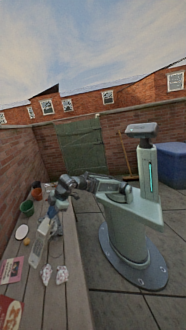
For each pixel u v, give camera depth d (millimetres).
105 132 1743
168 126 1613
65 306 351
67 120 3096
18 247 555
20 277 437
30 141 1550
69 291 381
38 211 774
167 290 632
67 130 1806
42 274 427
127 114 1628
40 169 1666
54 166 2031
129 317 568
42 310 351
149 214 532
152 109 1572
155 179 549
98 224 1095
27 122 10269
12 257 515
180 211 1086
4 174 744
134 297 627
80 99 9161
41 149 1958
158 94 5615
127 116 1638
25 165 1143
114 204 633
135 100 7032
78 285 392
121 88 8588
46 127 1831
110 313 589
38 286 406
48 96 6257
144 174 576
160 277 665
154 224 498
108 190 528
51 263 468
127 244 699
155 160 521
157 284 641
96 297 650
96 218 1165
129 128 518
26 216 737
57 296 375
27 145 1377
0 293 404
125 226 656
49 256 494
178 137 1640
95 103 9118
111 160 1866
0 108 10813
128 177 1690
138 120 1638
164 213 1094
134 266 721
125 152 1686
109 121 1689
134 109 1600
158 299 607
